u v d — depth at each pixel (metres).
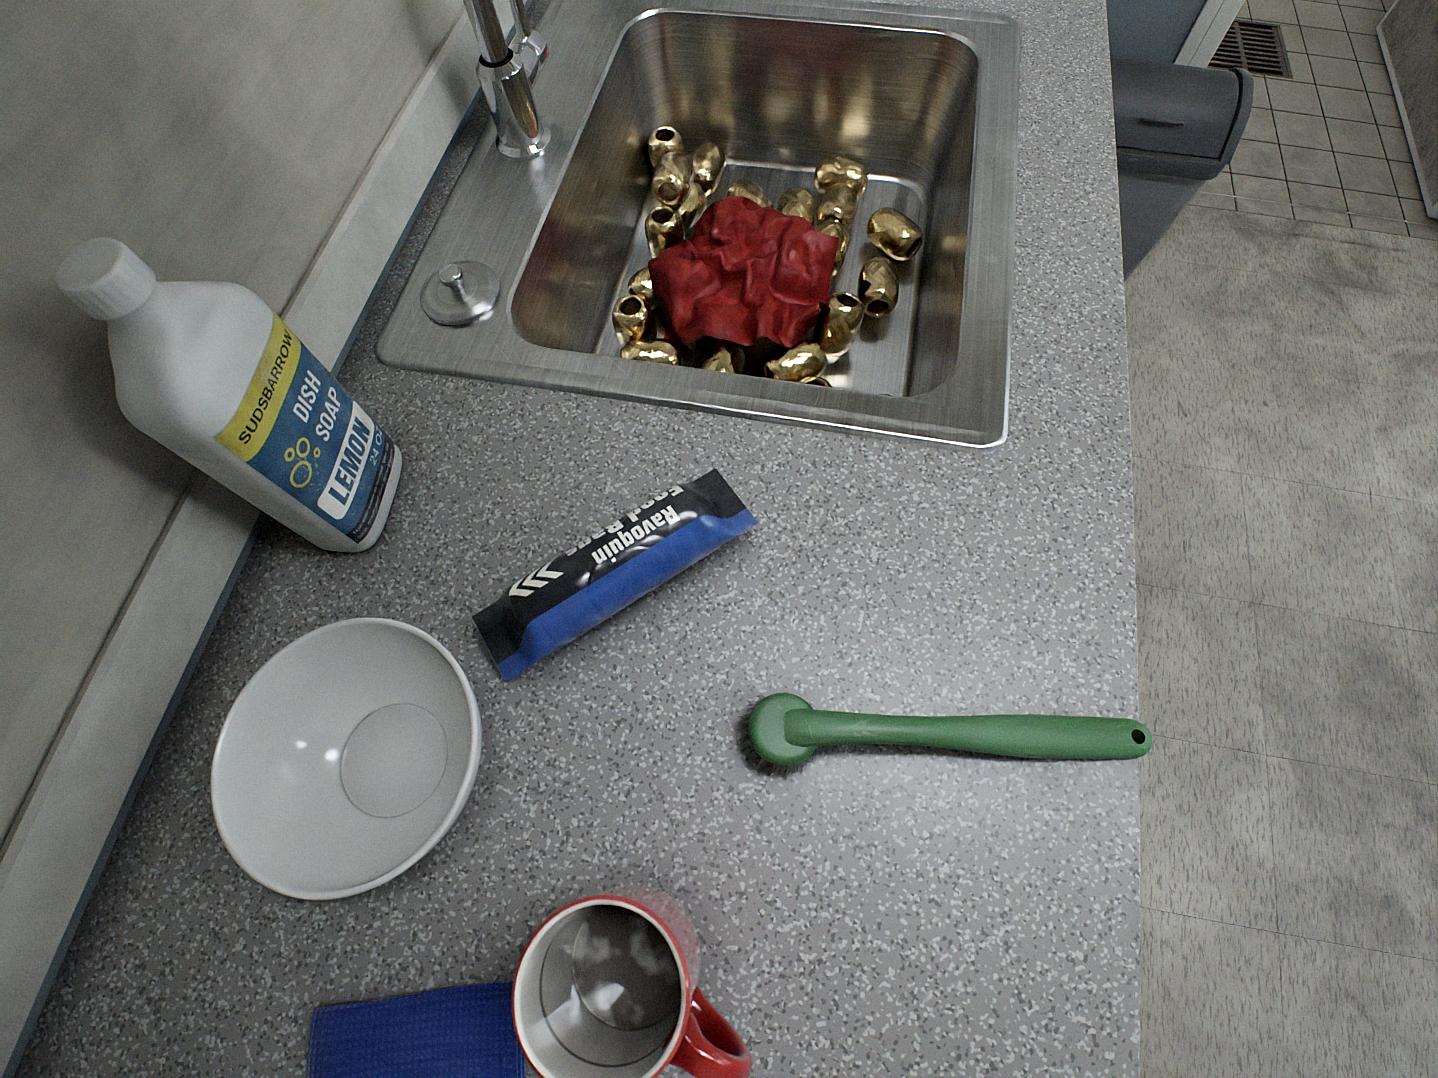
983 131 0.624
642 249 0.814
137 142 0.361
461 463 0.512
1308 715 1.268
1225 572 1.386
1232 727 1.268
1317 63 1.996
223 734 0.372
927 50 0.706
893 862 0.394
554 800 0.416
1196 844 1.193
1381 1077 1.041
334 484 0.429
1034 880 0.387
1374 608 1.341
